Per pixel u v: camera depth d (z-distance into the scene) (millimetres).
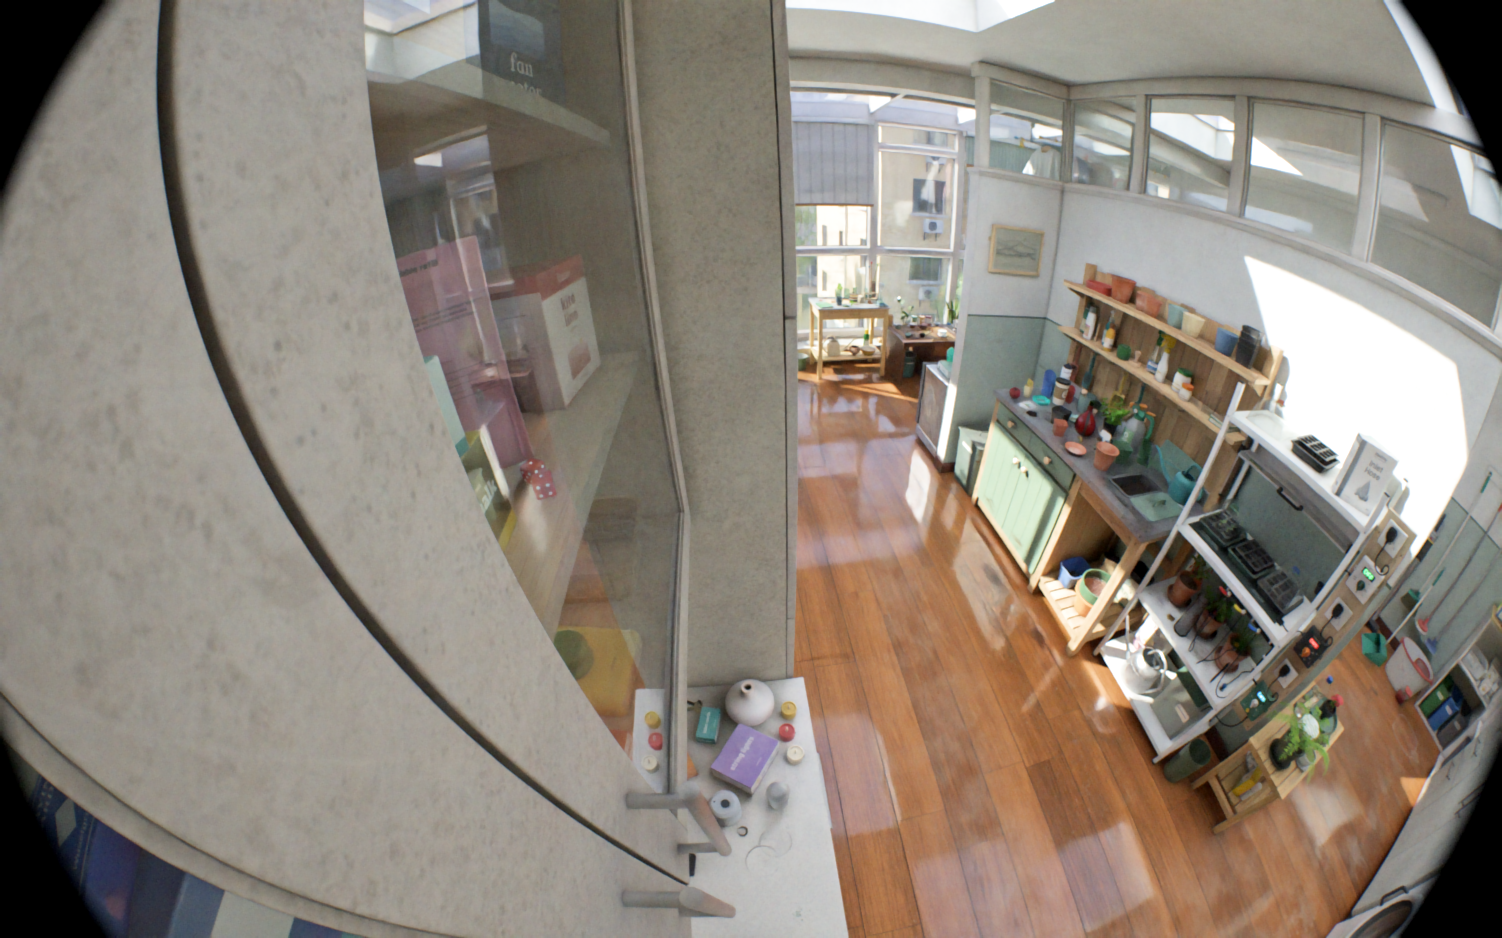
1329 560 789
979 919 988
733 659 1018
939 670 1929
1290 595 861
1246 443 1188
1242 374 1077
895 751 1628
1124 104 1699
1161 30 717
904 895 1125
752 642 984
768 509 772
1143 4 619
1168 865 889
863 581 2440
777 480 740
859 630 2172
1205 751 1101
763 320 593
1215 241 1186
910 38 1542
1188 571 1443
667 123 441
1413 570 886
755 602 905
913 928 1013
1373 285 492
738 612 919
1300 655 728
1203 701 1166
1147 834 1039
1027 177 2066
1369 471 518
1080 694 1677
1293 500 857
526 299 380
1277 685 814
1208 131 1847
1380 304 482
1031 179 2071
